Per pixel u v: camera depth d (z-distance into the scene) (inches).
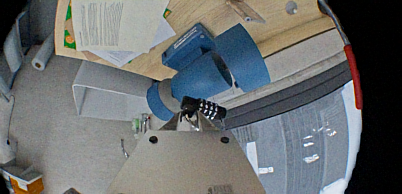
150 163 2.16
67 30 7.11
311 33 5.43
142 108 31.91
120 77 22.04
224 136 3.04
